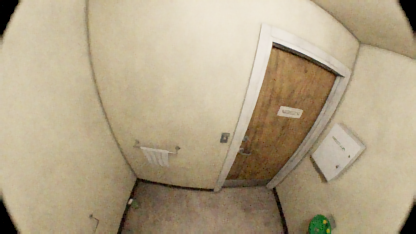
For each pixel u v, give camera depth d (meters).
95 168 0.763
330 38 0.504
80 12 0.346
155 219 1.204
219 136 1.034
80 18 0.373
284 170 1.457
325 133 0.959
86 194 0.588
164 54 0.661
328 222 0.533
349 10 0.232
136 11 0.486
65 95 0.453
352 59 0.540
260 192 1.724
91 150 0.735
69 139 0.506
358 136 0.548
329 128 0.910
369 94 0.442
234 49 0.646
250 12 0.510
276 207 1.471
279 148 1.257
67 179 0.435
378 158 0.316
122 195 1.142
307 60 0.701
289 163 1.384
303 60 0.706
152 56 0.664
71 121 0.526
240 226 1.250
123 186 1.197
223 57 0.676
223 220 1.326
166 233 1.075
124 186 1.220
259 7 0.486
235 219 1.341
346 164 0.557
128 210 1.197
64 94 0.443
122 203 1.106
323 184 0.832
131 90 0.792
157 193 1.542
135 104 0.861
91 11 0.408
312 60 0.657
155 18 0.528
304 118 1.013
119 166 1.160
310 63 0.710
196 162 1.257
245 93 0.808
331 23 0.436
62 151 0.433
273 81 0.825
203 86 0.785
